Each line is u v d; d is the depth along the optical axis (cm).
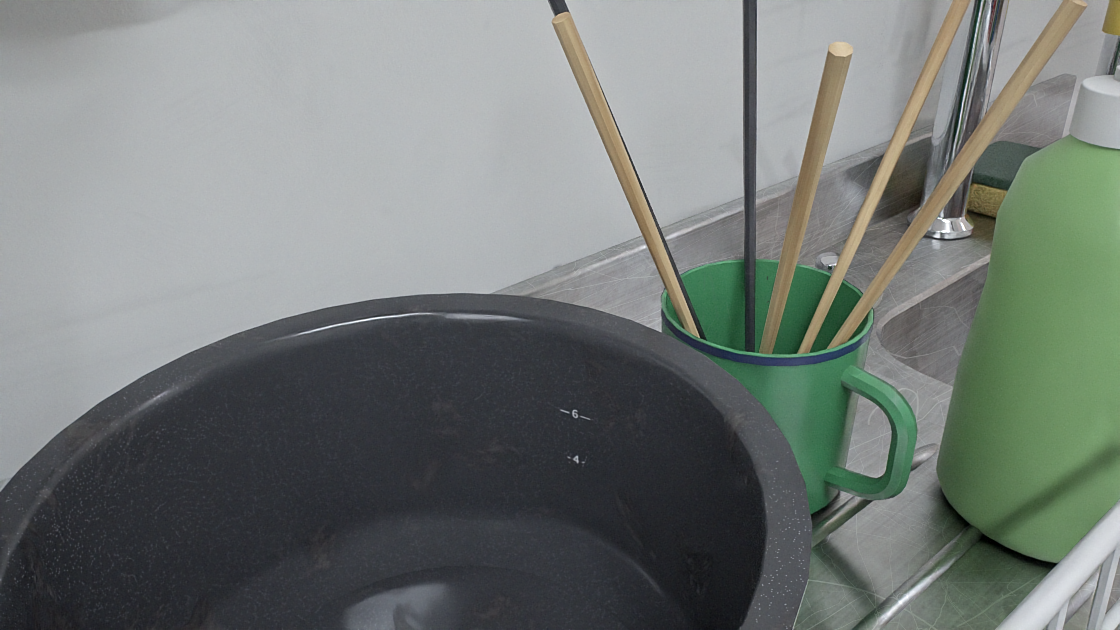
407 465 36.3
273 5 34.9
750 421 26.4
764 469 24.5
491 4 41.3
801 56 57.8
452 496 37.3
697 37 50.9
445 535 37.4
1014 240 33.6
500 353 33.8
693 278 42.1
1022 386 34.5
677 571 32.2
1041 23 78.2
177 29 33.0
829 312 41.6
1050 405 33.8
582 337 32.1
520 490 36.7
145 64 32.7
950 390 47.4
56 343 34.2
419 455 36.1
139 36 32.2
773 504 23.2
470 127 43.0
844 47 23.7
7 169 31.0
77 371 35.1
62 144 31.9
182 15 32.9
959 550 37.5
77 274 33.8
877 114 66.2
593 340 31.8
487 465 36.4
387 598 35.8
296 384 32.8
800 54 57.6
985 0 57.2
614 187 50.9
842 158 63.1
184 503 30.5
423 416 35.3
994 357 35.6
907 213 69.1
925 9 65.3
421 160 41.9
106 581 27.3
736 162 57.3
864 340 36.3
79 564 25.9
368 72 38.5
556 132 46.6
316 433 34.1
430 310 33.5
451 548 37.4
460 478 36.8
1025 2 74.9
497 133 44.2
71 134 31.9
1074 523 35.3
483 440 35.8
